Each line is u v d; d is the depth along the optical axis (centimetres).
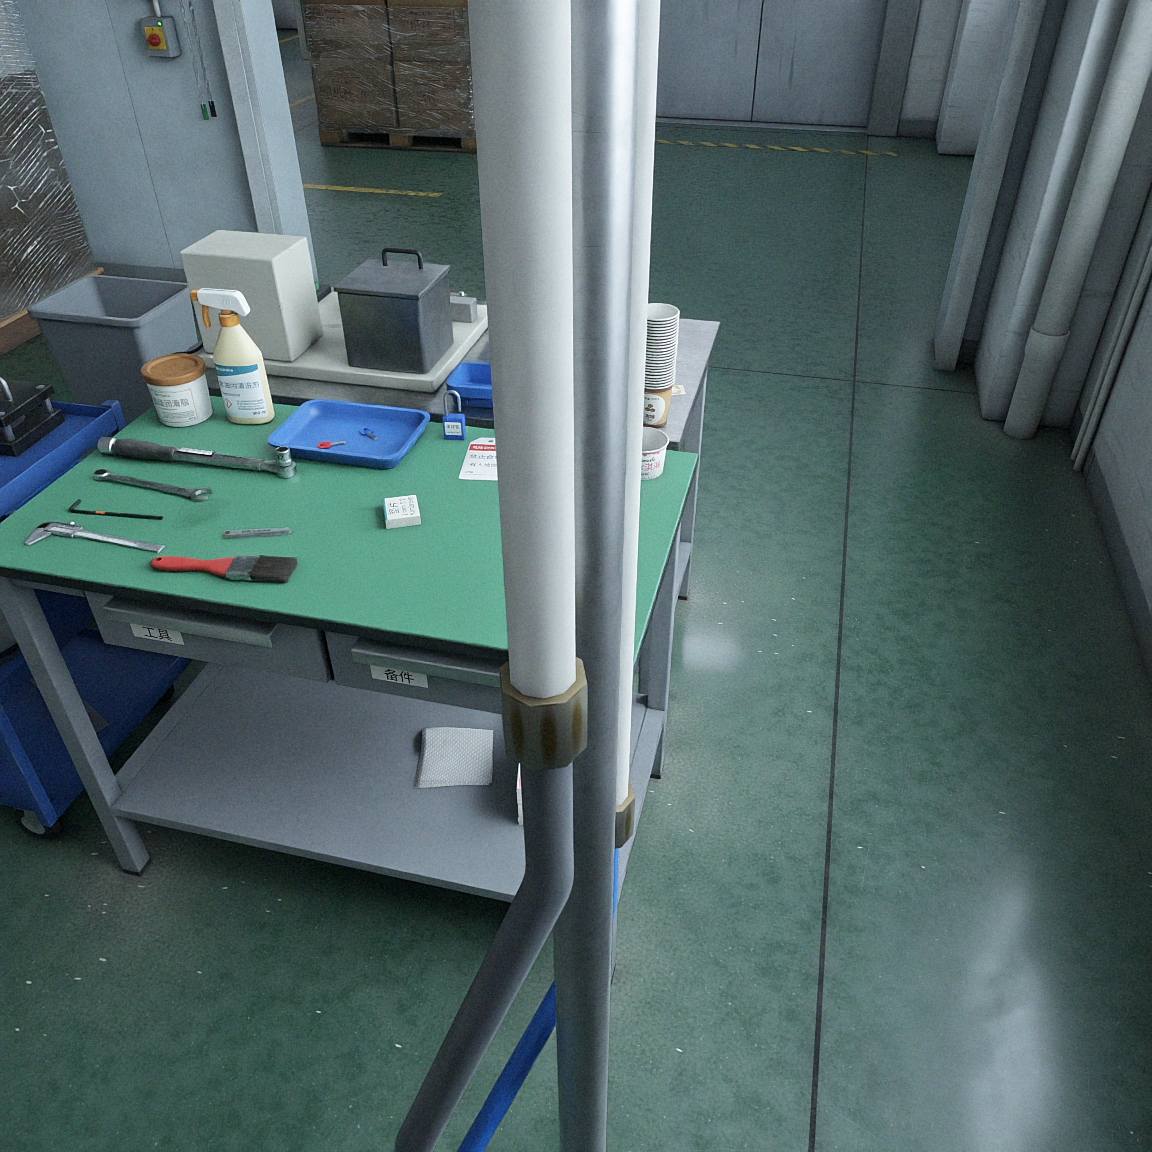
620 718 51.9
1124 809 213.8
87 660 232.6
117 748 212.2
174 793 190.6
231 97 408.7
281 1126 161.7
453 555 150.9
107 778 186.1
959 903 195.1
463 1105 164.3
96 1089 166.7
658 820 212.1
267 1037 173.9
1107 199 297.9
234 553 151.7
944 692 243.7
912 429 353.6
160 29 391.5
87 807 215.9
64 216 434.9
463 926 191.6
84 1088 166.9
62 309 305.2
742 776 222.1
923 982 181.6
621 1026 175.1
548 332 26.5
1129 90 278.8
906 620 266.4
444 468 172.1
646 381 180.8
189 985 181.9
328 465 173.2
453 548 152.4
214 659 153.4
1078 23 298.0
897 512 309.6
